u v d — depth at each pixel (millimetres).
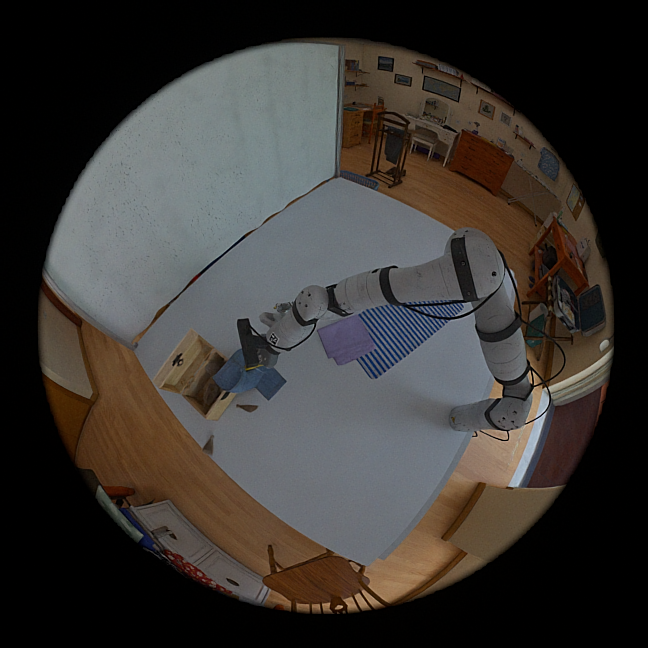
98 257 468
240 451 627
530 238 2395
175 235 719
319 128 922
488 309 330
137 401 1380
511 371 327
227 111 506
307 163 1045
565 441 1121
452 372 747
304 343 796
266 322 569
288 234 1042
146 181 475
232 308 857
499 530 573
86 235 376
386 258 978
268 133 724
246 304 865
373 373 747
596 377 751
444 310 859
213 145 591
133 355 1553
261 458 621
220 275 932
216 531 994
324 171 1221
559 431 1198
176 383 621
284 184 1038
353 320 820
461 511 1053
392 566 881
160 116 324
